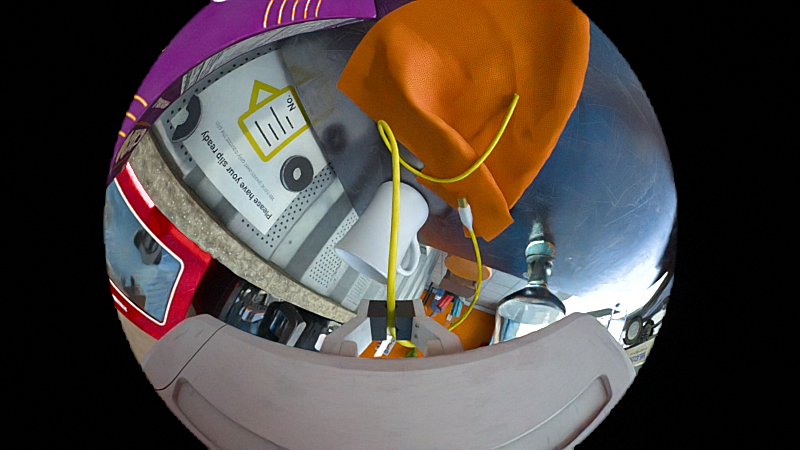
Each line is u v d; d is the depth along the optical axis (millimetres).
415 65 98
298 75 158
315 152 288
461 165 159
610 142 51
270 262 280
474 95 107
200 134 110
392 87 120
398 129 176
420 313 81
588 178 90
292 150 248
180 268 140
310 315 490
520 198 161
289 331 311
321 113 204
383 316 80
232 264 171
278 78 170
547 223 159
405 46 91
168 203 80
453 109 128
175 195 87
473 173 158
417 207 235
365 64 124
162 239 105
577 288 191
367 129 197
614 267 108
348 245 196
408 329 81
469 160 147
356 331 70
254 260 203
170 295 113
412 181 234
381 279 246
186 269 151
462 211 192
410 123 159
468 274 1048
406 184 241
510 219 170
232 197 183
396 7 65
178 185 89
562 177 112
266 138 201
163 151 66
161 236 103
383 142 203
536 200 150
